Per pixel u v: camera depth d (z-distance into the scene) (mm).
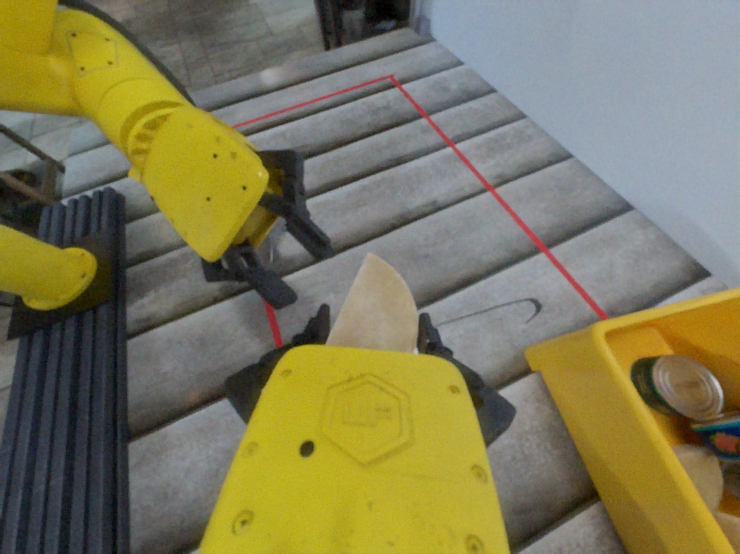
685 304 269
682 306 268
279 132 668
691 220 435
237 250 212
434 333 172
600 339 259
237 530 68
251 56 2492
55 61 183
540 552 304
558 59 524
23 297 434
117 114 182
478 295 446
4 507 324
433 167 583
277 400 104
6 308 1447
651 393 344
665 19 373
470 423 101
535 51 559
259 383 142
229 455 366
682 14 357
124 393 404
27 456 347
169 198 201
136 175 225
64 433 355
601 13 435
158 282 496
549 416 363
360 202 551
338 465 81
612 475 290
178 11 3060
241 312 459
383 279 205
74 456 354
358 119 672
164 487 354
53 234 512
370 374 119
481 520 73
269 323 447
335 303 456
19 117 2283
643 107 434
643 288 434
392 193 557
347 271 482
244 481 78
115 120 184
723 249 413
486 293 447
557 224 499
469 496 77
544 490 329
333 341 186
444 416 102
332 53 823
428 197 546
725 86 349
